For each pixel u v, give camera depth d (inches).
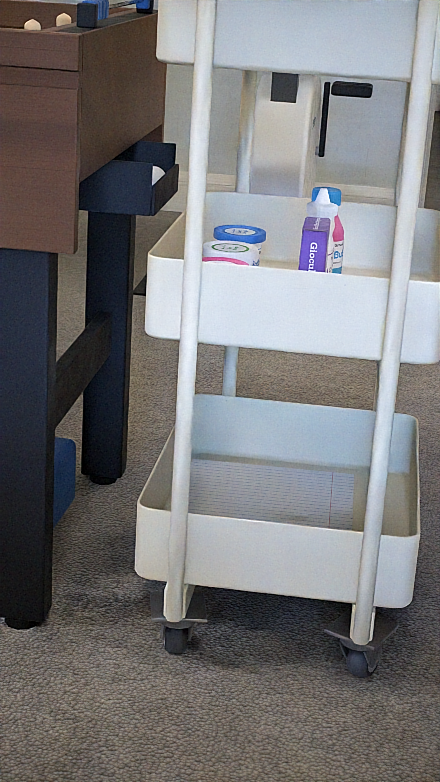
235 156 145.66
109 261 69.90
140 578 63.82
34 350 54.07
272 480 65.07
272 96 112.11
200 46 47.11
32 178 51.05
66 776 48.63
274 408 67.72
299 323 50.67
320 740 51.81
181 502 53.01
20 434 55.38
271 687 55.26
